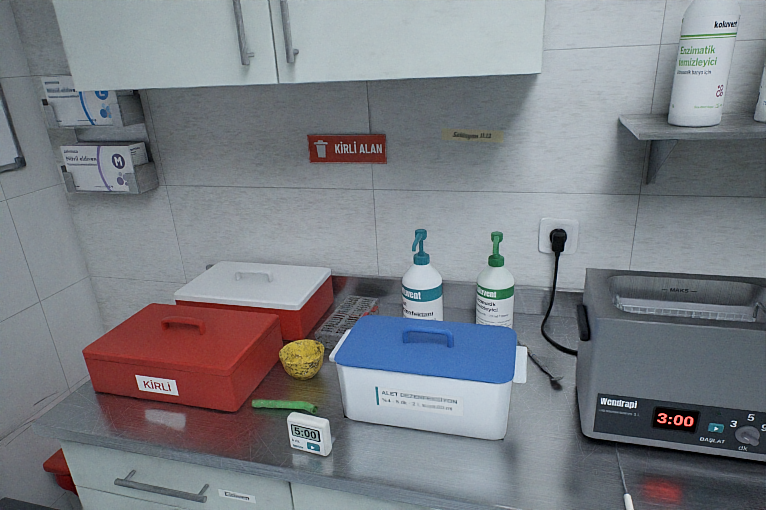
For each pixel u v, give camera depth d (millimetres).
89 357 1011
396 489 780
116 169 1359
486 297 1097
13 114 1365
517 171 1158
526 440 859
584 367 861
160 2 896
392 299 1345
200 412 970
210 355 968
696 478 768
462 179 1198
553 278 1229
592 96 1062
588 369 809
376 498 841
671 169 1073
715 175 1056
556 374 1025
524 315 1253
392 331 963
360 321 1005
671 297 882
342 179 1278
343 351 908
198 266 1499
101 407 1000
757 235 1077
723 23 803
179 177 1403
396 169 1231
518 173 1159
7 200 1362
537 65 776
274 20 856
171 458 895
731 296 855
